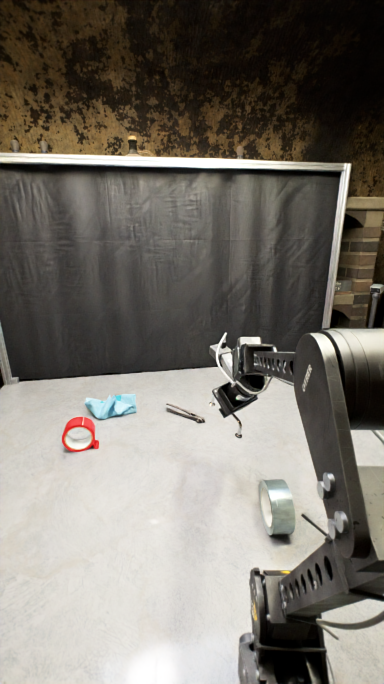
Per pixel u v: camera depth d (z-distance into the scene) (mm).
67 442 944
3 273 1338
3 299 1375
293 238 1503
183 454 937
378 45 1412
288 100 1638
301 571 294
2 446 989
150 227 1370
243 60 1440
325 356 178
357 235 1631
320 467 182
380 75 1548
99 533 680
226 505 749
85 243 1348
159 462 904
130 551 639
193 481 828
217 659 469
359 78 1556
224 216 1416
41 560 623
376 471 165
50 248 1342
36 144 1653
